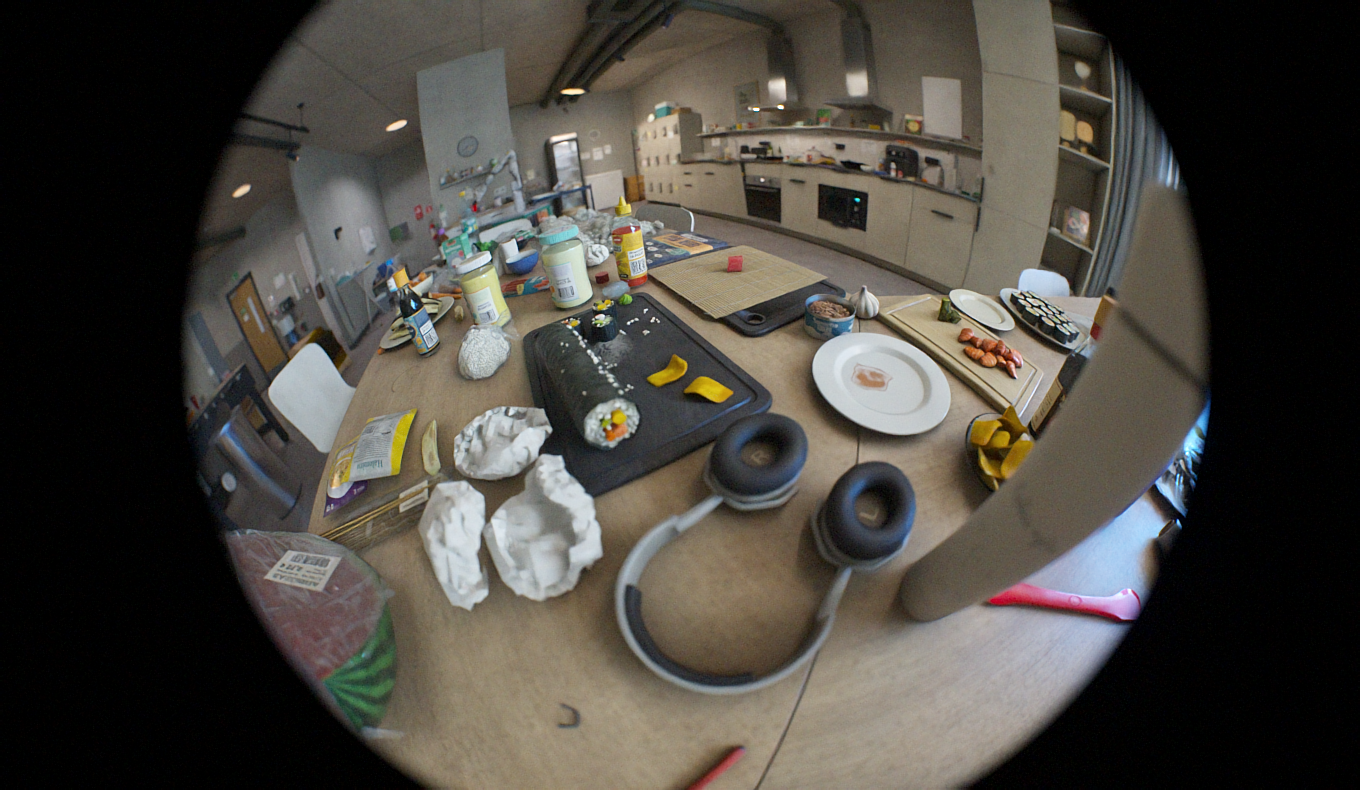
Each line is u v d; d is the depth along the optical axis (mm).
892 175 2096
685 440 304
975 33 872
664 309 529
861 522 195
